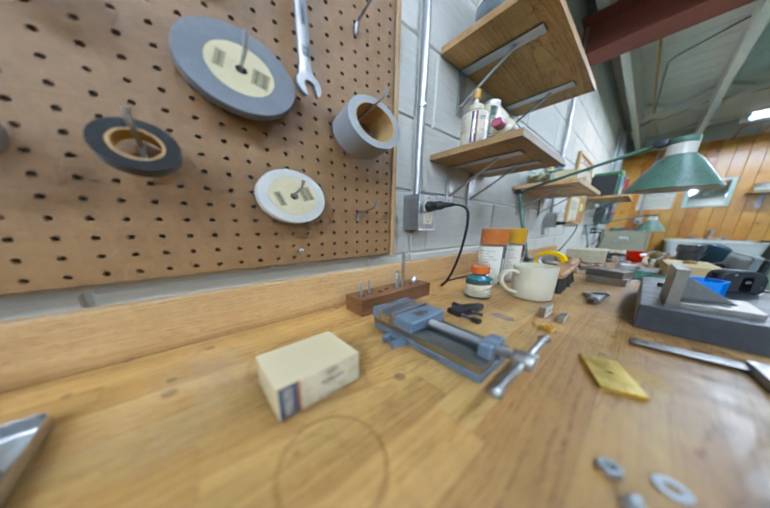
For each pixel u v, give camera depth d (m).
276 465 0.145
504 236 0.545
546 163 0.568
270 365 0.197
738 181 2.379
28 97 0.184
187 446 0.158
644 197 2.864
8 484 0.128
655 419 0.180
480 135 0.478
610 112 1.801
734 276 0.381
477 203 0.740
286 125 0.310
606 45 0.964
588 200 1.927
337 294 0.429
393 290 0.437
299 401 0.182
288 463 0.147
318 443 0.160
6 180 0.186
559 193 0.992
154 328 0.269
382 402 0.197
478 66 0.532
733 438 0.164
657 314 0.324
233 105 0.245
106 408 0.191
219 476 0.139
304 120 0.323
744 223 2.382
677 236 2.725
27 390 0.212
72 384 0.220
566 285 0.558
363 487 0.133
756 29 1.057
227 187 0.281
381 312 0.320
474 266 0.476
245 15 0.260
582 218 1.944
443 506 0.124
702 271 0.771
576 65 0.533
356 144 0.336
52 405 0.194
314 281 0.392
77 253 0.217
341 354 0.214
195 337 0.297
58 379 0.228
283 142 0.312
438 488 0.133
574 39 0.459
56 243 0.208
